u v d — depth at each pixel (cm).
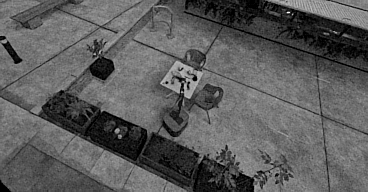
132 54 544.6
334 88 565.4
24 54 486.1
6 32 532.8
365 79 618.0
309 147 416.7
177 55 570.1
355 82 599.7
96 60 455.4
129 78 480.8
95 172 319.6
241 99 485.2
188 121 419.1
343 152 420.0
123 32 593.1
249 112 459.9
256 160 379.5
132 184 315.1
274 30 671.5
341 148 426.4
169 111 402.2
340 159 407.2
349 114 501.4
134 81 476.4
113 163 333.1
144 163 338.3
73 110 340.7
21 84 423.9
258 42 682.2
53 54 500.3
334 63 656.8
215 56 592.4
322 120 474.4
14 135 341.2
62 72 463.4
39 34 546.5
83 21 620.2
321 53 664.6
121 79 474.8
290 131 438.5
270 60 617.6
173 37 626.4
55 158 325.5
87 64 479.1
